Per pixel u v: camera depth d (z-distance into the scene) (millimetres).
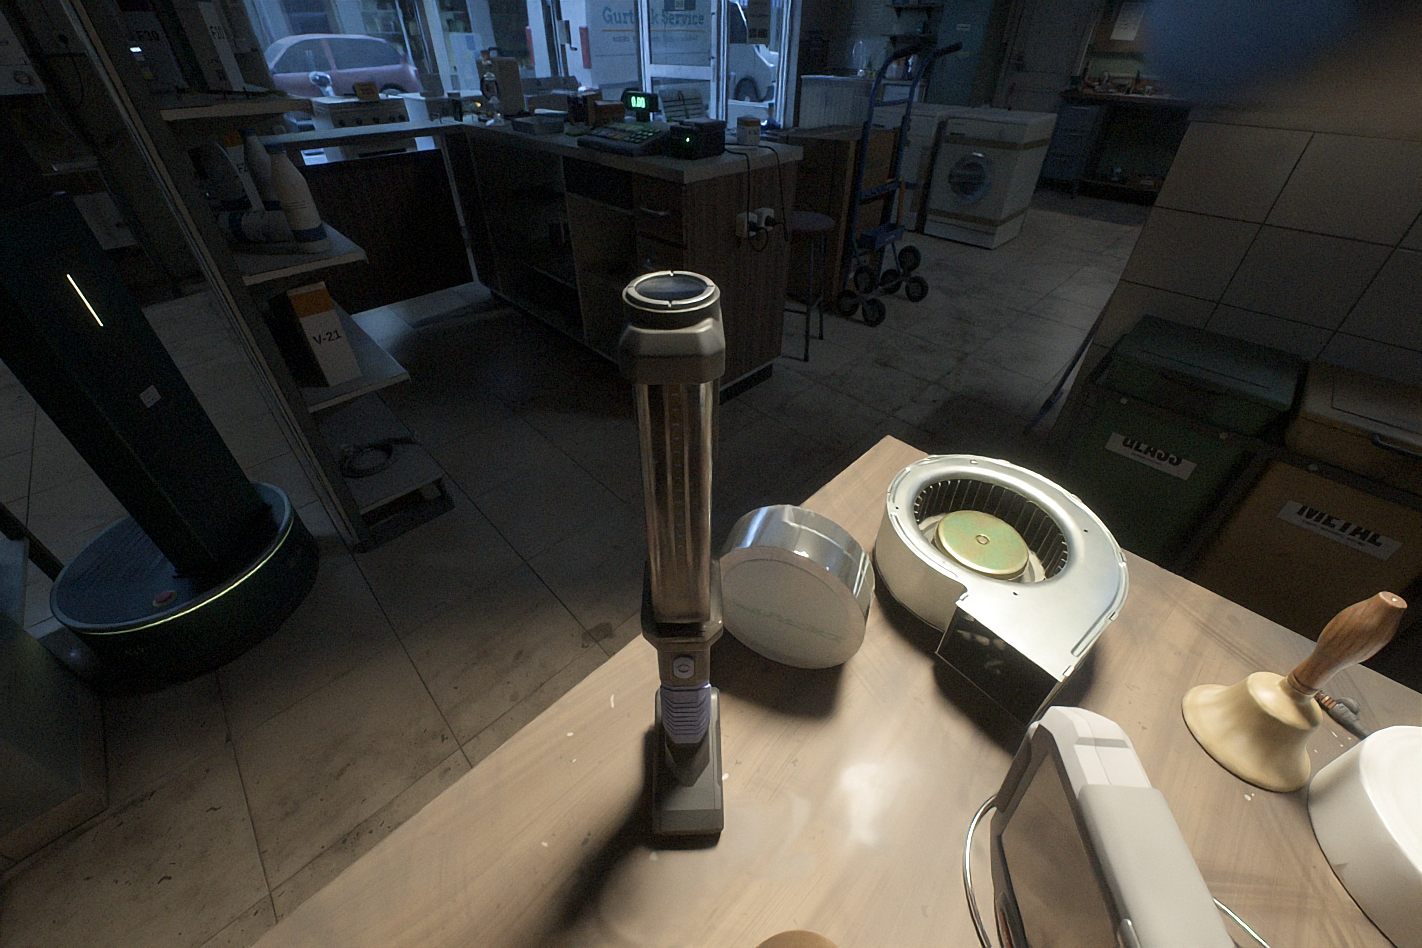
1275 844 366
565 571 1694
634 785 398
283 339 1776
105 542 1438
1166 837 138
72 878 1066
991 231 4116
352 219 2760
